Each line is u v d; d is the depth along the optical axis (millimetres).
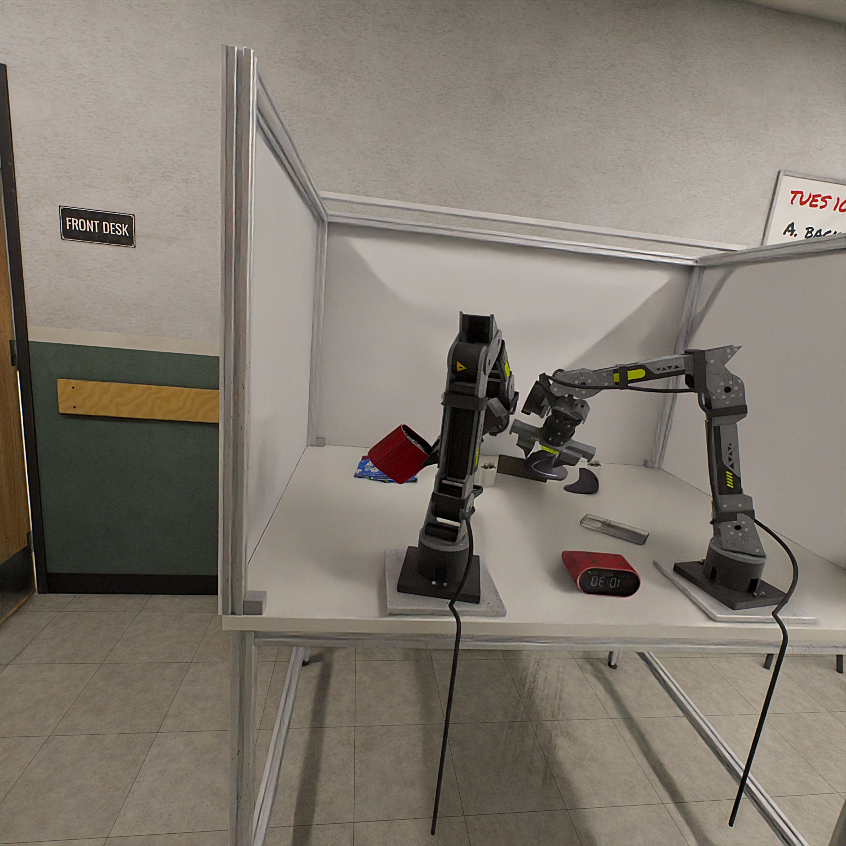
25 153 1712
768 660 2059
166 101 1733
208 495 2081
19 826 1192
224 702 1616
